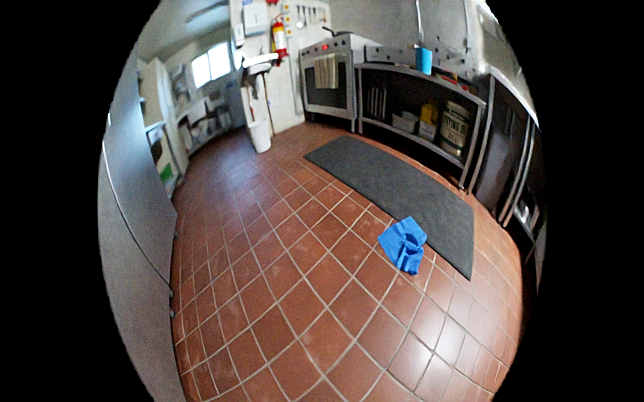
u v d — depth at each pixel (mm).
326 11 1407
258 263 660
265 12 898
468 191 753
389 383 289
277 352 403
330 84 1318
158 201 529
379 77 1453
